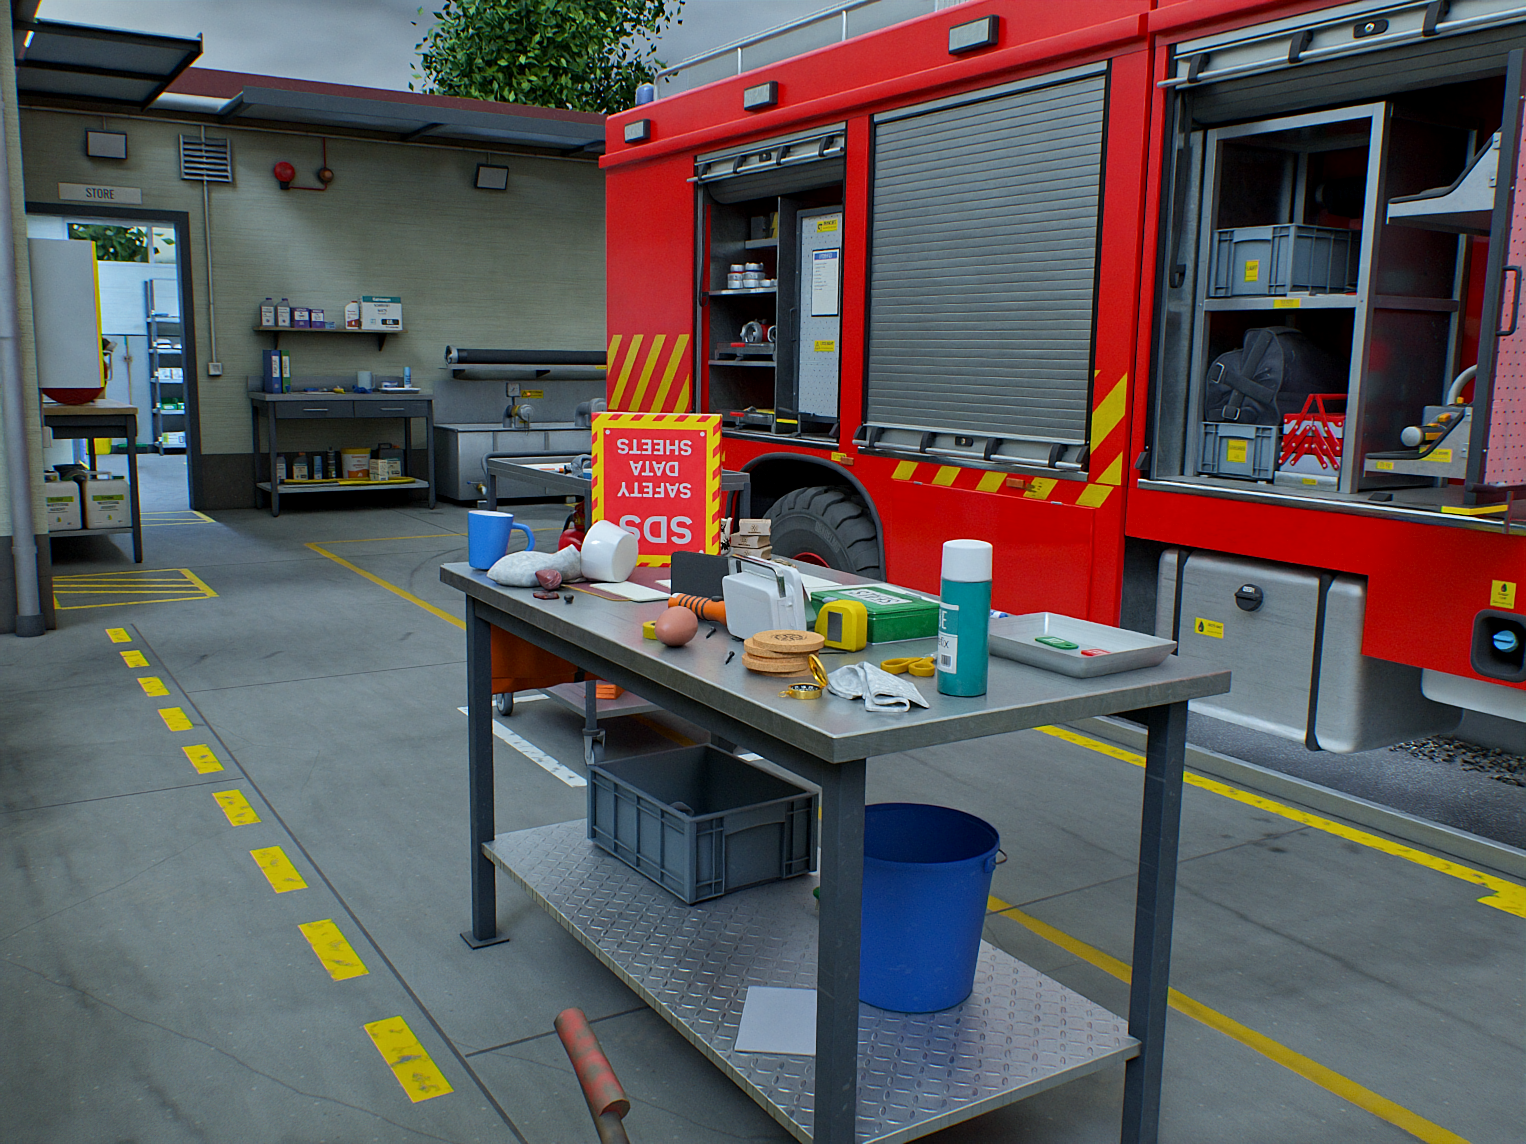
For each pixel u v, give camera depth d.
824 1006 1.687
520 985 2.633
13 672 5.045
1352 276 4.283
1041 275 4.709
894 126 5.342
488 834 2.786
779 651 1.818
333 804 3.652
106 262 14.646
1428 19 3.406
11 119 5.441
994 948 2.323
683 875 2.491
